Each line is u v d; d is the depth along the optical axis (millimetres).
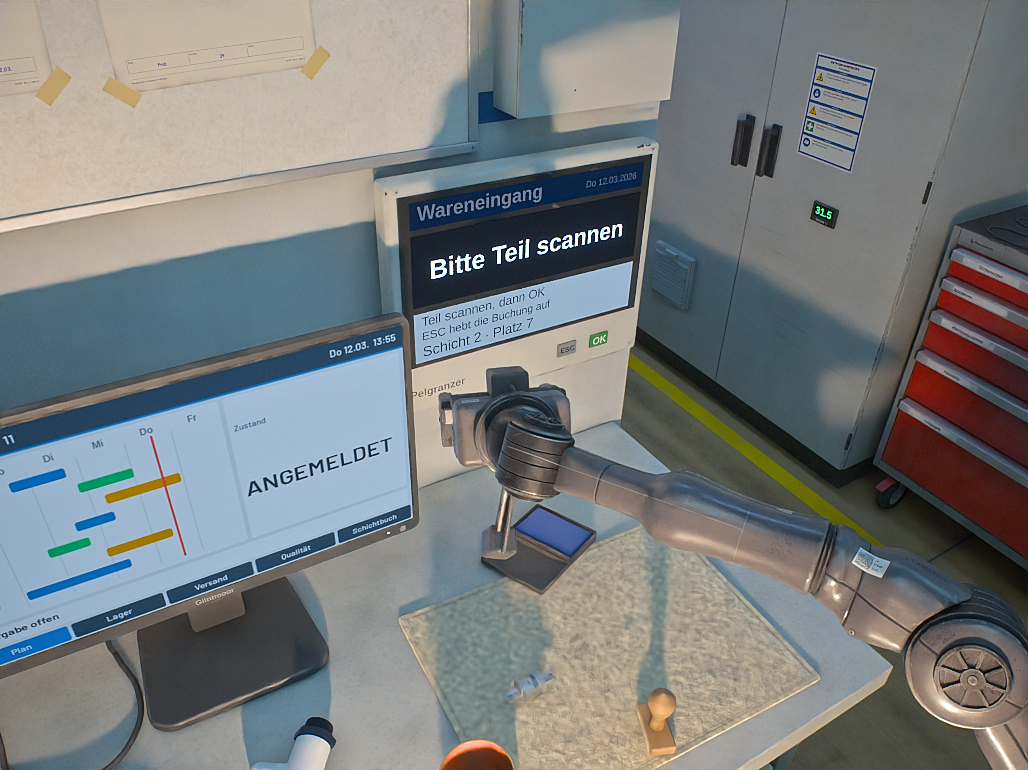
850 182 2233
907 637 452
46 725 908
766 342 2695
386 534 1030
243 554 923
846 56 2130
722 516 495
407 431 960
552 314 1160
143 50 765
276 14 812
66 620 840
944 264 2106
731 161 2541
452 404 672
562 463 553
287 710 940
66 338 878
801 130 2330
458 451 649
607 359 1363
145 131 804
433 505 1249
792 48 2276
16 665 836
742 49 2438
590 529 1186
